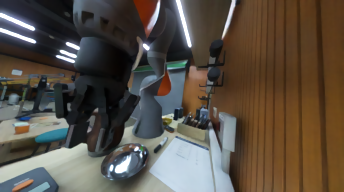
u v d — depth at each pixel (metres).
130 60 0.141
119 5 0.099
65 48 3.177
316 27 0.068
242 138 0.174
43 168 0.197
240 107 0.198
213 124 0.675
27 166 0.217
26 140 1.114
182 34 1.707
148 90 0.505
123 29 0.106
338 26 0.056
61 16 1.683
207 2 0.350
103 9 0.091
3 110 2.365
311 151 0.064
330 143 0.055
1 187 0.154
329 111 0.057
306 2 0.077
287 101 0.086
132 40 0.121
